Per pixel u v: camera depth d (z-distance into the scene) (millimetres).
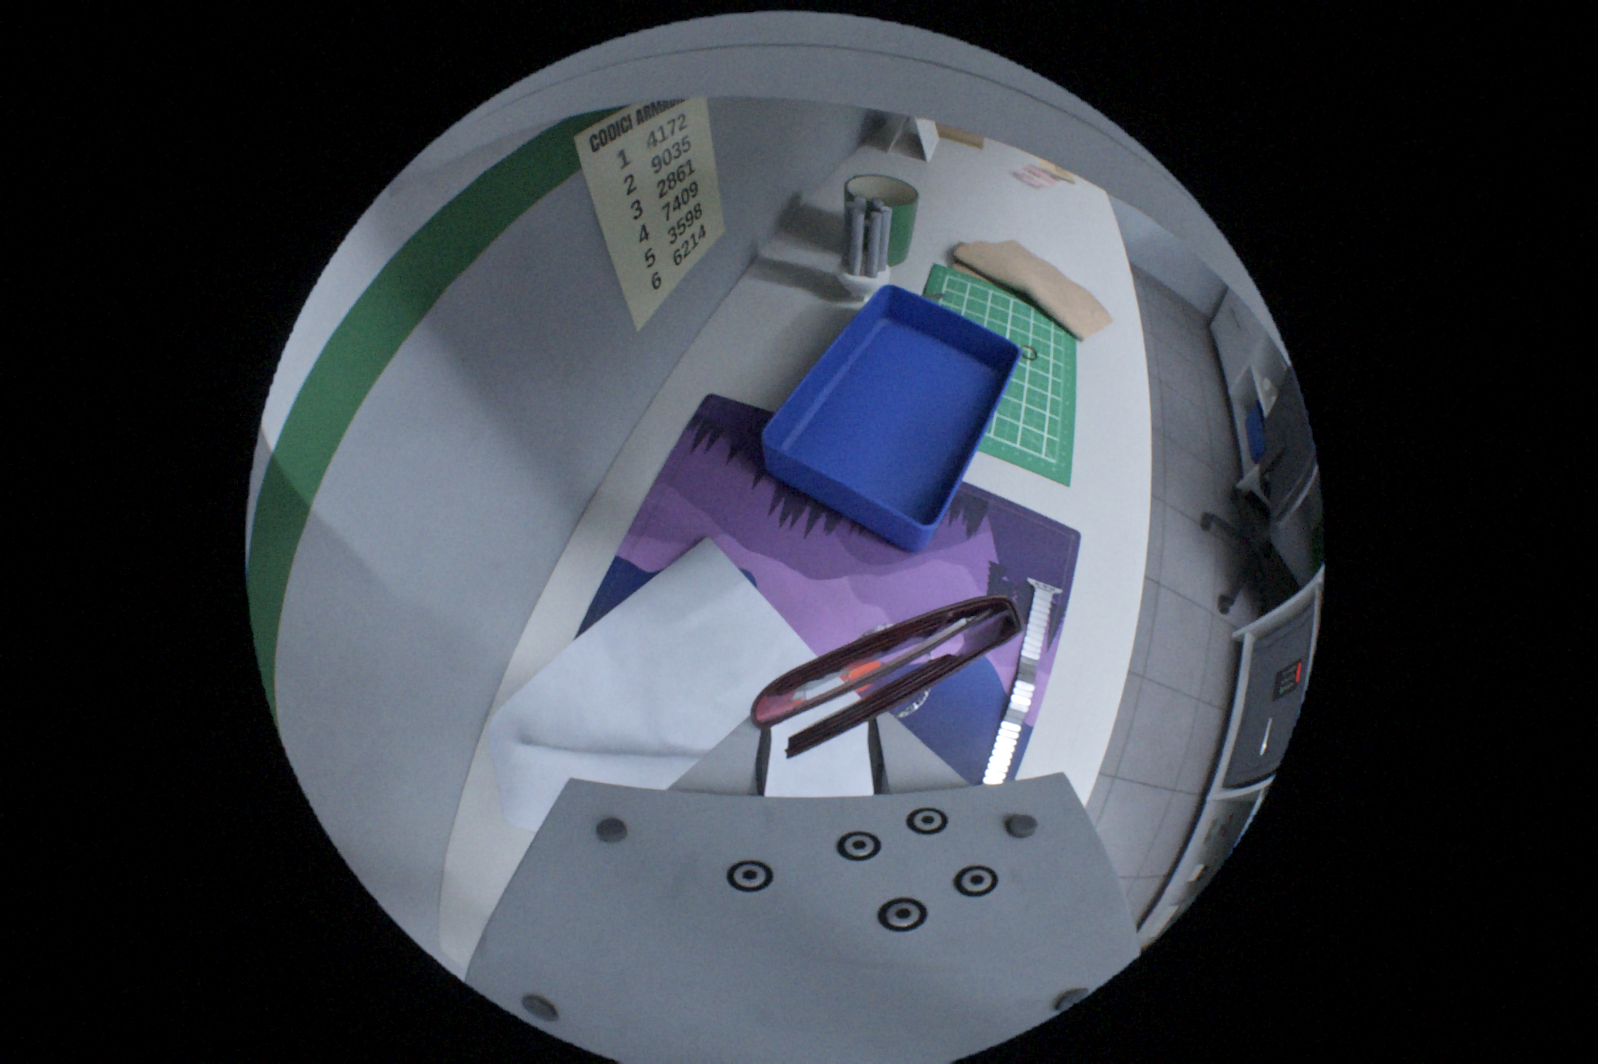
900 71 52
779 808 98
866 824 92
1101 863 66
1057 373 453
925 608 378
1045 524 398
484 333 234
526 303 255
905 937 62
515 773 316
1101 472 416
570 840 84
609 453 426
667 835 89
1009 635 142
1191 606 1246
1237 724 992
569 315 300
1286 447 744
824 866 81
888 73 54
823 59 54
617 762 320
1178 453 1440
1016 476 417
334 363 135
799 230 543
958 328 430
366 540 199
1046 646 363
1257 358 1133
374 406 177
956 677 359
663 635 362
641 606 373
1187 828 976
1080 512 403
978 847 81
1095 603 375
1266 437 921
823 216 554
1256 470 1201
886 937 63
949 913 66
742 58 58
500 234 203
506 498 316
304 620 155
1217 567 1283
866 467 415
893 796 99
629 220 300
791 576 391
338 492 169
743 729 163
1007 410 437
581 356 333
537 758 311
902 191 456
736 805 99
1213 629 1210
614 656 372
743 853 85
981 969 51
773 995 51
